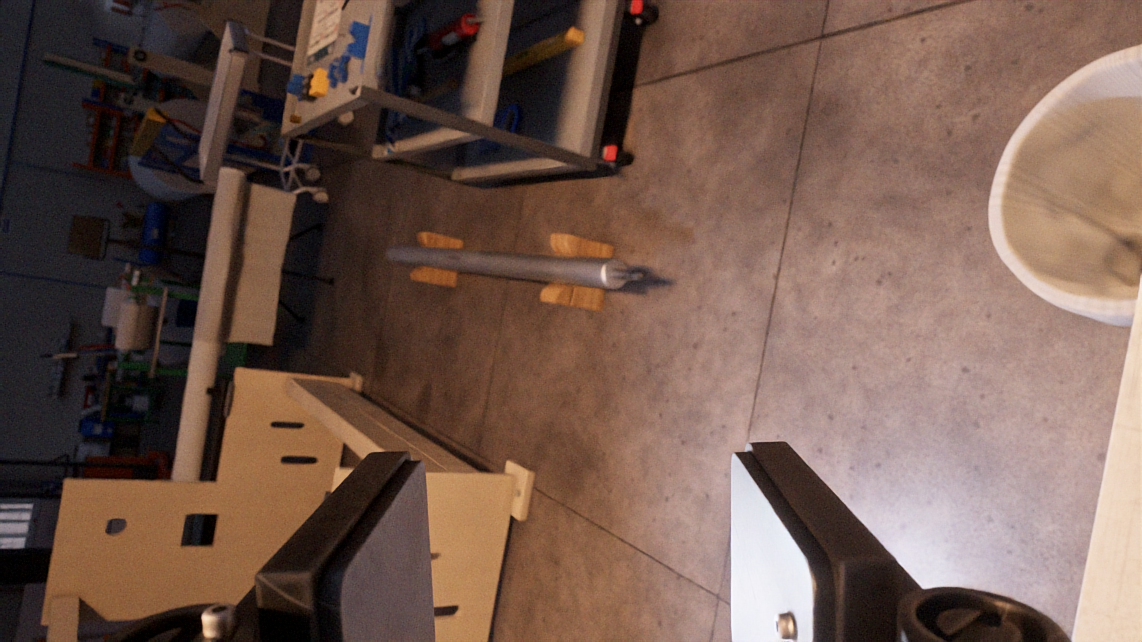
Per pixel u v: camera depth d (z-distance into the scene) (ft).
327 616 0.225
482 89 6.728
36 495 31.955
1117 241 3.340
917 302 4.620
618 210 7.408
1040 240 3.183
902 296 4.710
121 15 46.291
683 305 6.412
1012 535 3.982
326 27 7.650
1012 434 4.052
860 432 4.824
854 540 0.230
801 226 5.461
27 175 44.717
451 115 6.250
